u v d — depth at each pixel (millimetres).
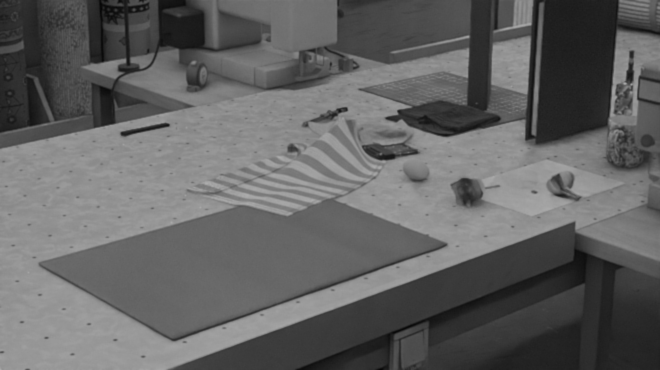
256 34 3665
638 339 3863
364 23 5944
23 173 2764
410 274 2258
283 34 3356
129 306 2115
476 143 2974
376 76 3545
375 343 2166
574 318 3999
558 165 2824
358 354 2144
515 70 3613
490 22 3146
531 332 3905
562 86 2965
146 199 2613
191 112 3207
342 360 2122
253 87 3433
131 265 2277
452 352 3778
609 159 2821
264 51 3599
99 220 2501
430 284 2193
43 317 2088
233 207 2571
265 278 2225
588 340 2512
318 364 2087
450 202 2603
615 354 3769
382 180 2728
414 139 3002
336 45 5863
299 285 2197
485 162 2844
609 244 2398
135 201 2602
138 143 2966
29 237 2416
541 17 2895
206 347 1989
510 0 6395
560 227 2397
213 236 2408
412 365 2223
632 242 2402
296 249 2349
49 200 2606
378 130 2985
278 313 2106
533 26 2898
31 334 2030
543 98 2934
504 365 3702
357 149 2797
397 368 2200
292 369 2025
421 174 2707
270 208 2542
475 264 2259
